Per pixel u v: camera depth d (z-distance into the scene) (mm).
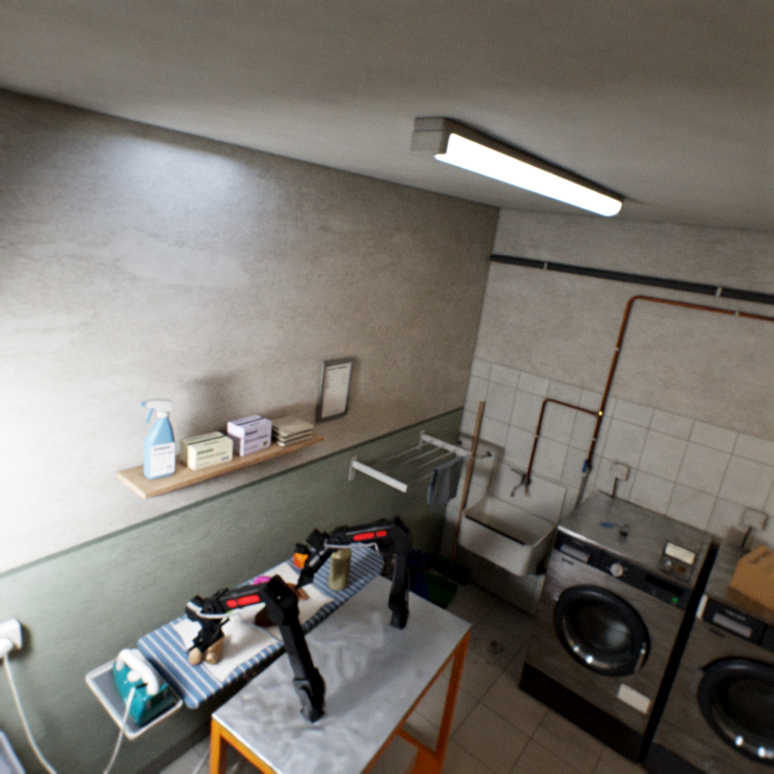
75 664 1844
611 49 547
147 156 1571
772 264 2503
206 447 1848
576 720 2782
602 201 1722
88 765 2004
